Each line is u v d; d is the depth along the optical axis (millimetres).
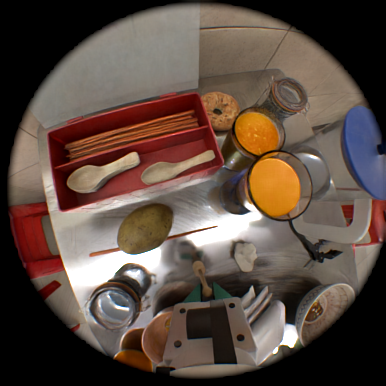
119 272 285
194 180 323
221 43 288
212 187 325
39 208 603
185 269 299
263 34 283
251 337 112
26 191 619
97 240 287
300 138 365
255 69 390
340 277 335
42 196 758
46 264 533
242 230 321
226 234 317
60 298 885
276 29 273
